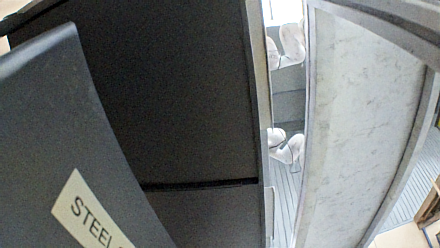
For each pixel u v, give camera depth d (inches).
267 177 30.83
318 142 18.35
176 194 24.49
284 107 374.32
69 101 5.62
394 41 5.73
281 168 330.44
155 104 18.78
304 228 25.23
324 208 25.50
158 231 10.23
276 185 306.19
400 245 180.33
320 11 13.03
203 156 21.48
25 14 17.76
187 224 27.62
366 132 19.56
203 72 17.29
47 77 4.72
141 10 14.82
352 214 26.61
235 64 16.91
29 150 3.92
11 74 3.47
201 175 22.78
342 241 30.78
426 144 292.87
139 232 8.42
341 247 32.03
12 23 16.39
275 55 38.25
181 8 14.81
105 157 7.18
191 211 26.05
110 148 7.58
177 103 18.69
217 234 28.71
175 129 20.01
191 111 19.05
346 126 19.26
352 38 15.17
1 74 3.16
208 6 14.74
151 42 16.10
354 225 28.26
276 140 46.37
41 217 3.83
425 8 3.78
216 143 20.66
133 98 18.53
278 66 38.59
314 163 19.56
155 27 15.51
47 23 14.78
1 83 3.17
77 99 6.01
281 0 287.47
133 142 20.92
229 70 17.16
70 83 5.70
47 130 4.63
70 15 14.65
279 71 342.81
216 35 15.81
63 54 5.37
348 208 25.78
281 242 232.92
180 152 21.32
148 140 20.73
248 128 19.76
